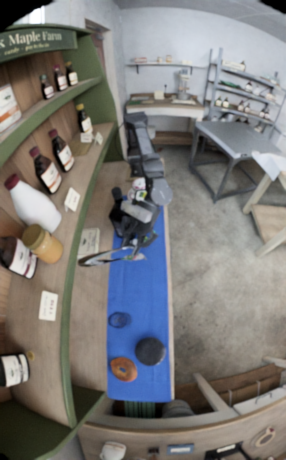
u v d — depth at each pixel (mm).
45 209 334
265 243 1452
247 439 245
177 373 1128
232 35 644
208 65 1274
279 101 1505
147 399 411
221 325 1319
